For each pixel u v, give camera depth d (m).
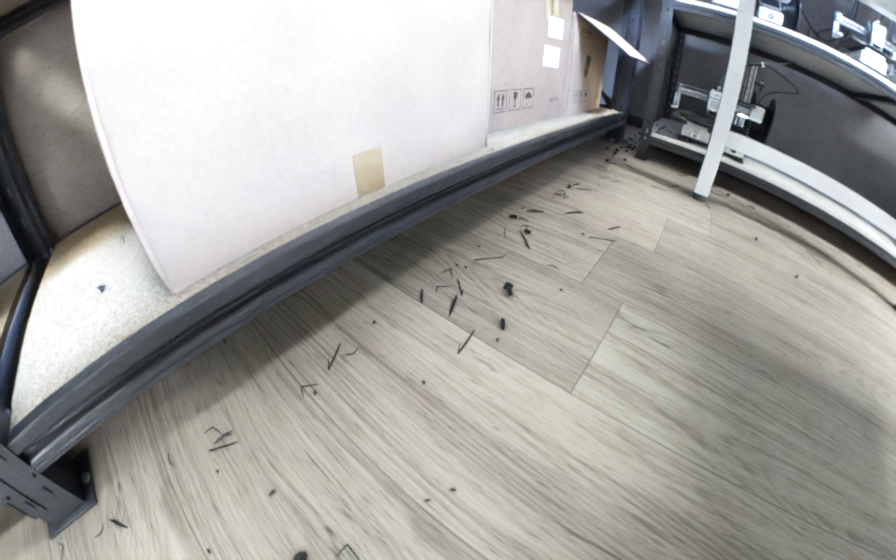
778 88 0.925
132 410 0.284
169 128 0.205
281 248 0.327
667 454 0.274
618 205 0.715
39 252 0.338
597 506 0.243
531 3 0.577
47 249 0.348
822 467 0.210
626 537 0.217
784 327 0.400
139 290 0.273
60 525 0.136
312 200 0.368
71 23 0.241
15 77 0.186
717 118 0.636
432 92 0.438
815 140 0.898
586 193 0.758
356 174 0.401
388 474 0.273
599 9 1.307
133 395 0.219
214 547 0.193
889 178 0.637
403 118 0.421
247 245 0.322
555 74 0.781
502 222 0.631
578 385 0.349
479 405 0.333
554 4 0.631
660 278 0.501
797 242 0.644
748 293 0.470
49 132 0.315
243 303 0.305
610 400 0.331
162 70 0.175
